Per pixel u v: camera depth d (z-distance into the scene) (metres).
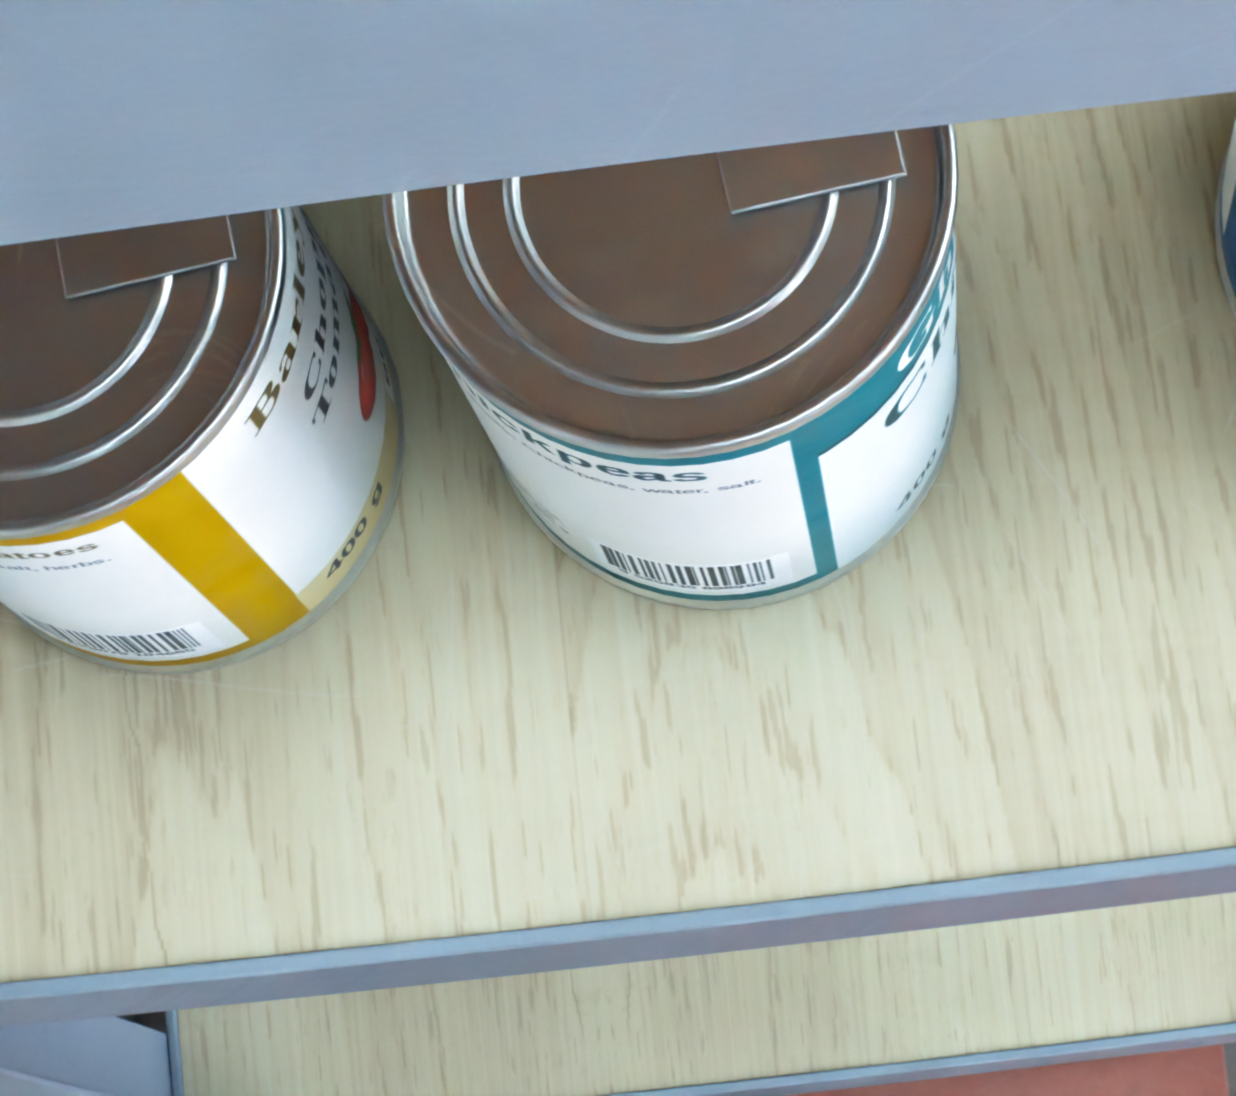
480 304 0.487
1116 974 0.985
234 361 0.489
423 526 0.591
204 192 0.193
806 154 0.484
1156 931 0.986
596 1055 0.995
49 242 0.495
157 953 0.582
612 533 0.540
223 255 0.490
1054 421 0.584
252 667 0.589
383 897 0.580
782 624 0.582
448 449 0.593
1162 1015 0.981
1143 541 0.578
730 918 0.571
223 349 0.489
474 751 0.583
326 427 0.534
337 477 0.551
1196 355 0.583
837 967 0.993
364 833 0.582
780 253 0.484
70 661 0.593
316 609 0.586
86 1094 0.764
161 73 0.175
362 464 0.564
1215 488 0.579
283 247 0.488
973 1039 0.985
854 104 0.190
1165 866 0.566
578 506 0.530
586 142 0.191
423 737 0.584
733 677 0.581
